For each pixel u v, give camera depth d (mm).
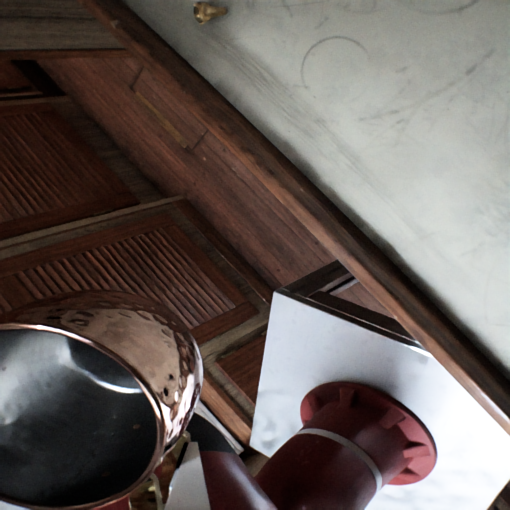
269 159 451
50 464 214
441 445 662
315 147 442
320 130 432
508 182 358
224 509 416
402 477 700
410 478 700
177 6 463
